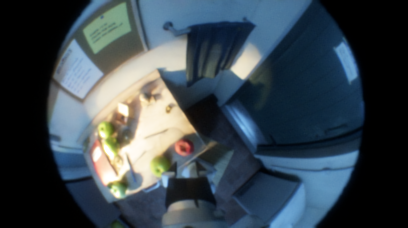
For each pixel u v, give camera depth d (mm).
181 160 341
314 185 351
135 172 289
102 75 187
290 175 720
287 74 522
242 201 837
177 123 379
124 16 99
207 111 1397
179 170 470
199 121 1341
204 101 1434
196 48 312
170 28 218
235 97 1187
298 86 485
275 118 842
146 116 364
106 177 226
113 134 310
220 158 524
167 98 400
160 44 286
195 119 1338
